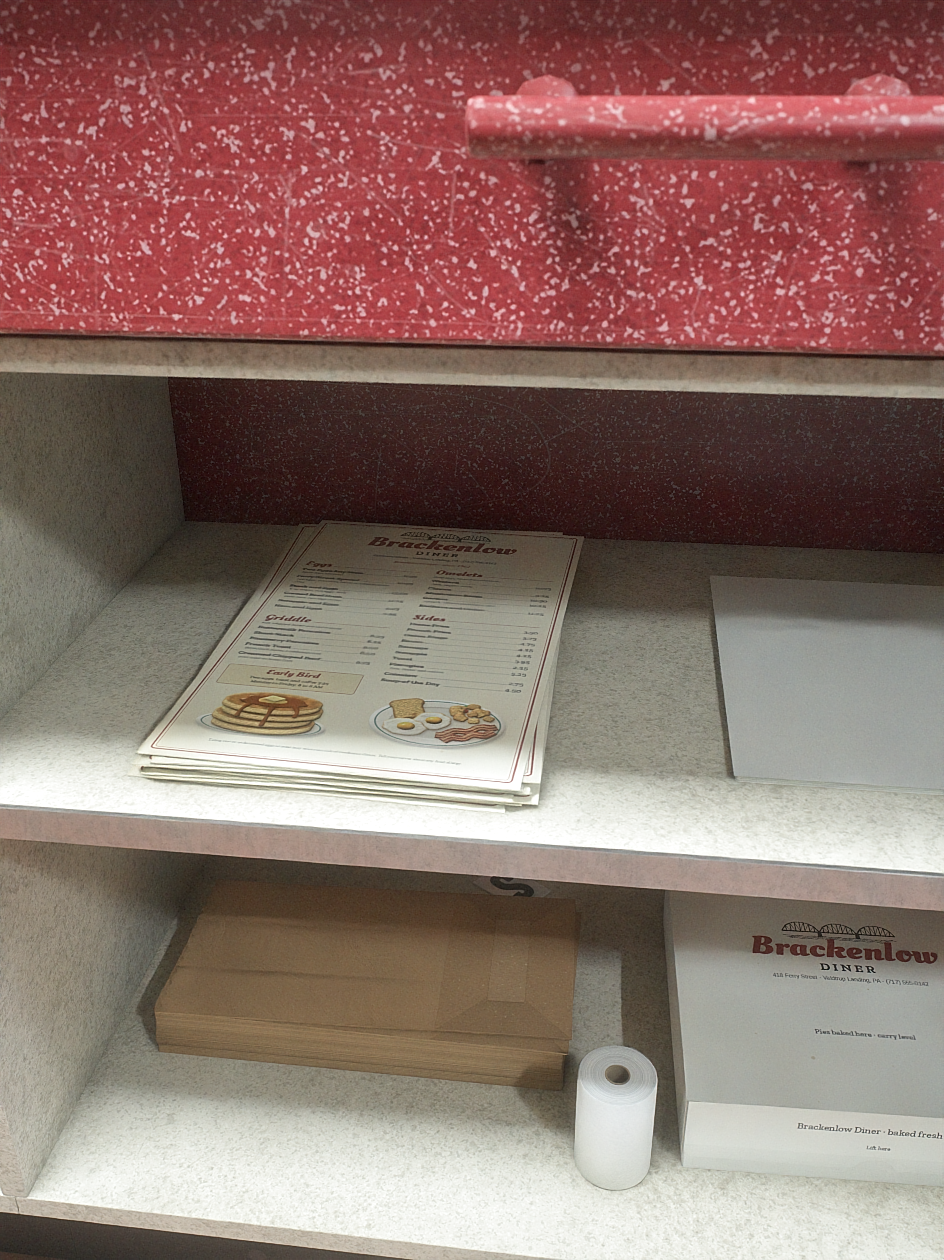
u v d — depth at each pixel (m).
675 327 0.458
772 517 0.949
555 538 0.933
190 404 0.969
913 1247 0.757
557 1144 0.829
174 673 0.775
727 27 0.410
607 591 0.884
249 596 0.880
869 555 0.941
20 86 0.449
